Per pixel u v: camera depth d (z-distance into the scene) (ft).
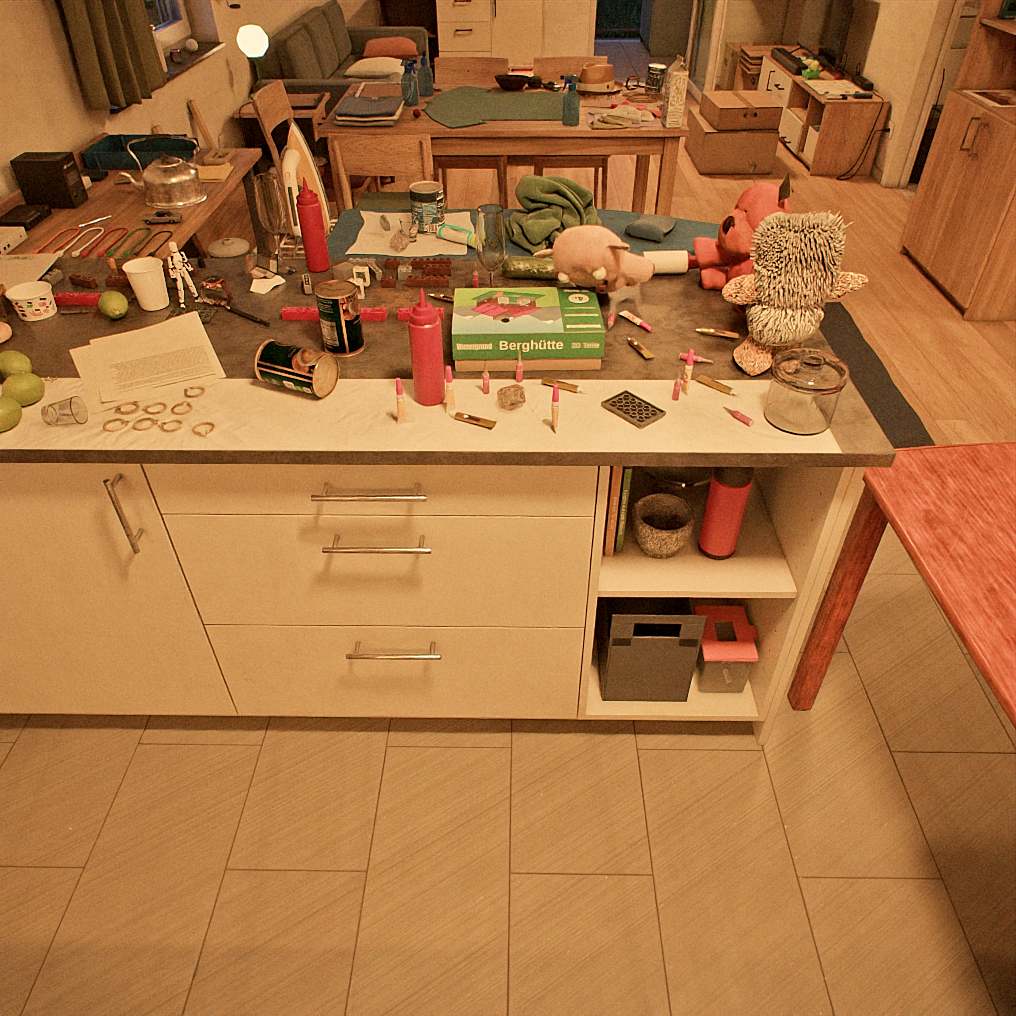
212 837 5.594
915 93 15.249
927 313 11.903
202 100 13.388
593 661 6.310
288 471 4.458
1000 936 5.053
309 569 4.966
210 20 13.924
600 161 13.592
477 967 4.929
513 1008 4.753
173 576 5.026
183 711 5.979
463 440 4.260
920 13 15.007
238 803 5.794
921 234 12.834
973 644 3.773
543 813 5.720
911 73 15.341
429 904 5.227
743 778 5.930
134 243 7.688
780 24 22.792
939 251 12.278
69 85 9.456
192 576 5.024
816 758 6.056
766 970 4.909
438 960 4.962
